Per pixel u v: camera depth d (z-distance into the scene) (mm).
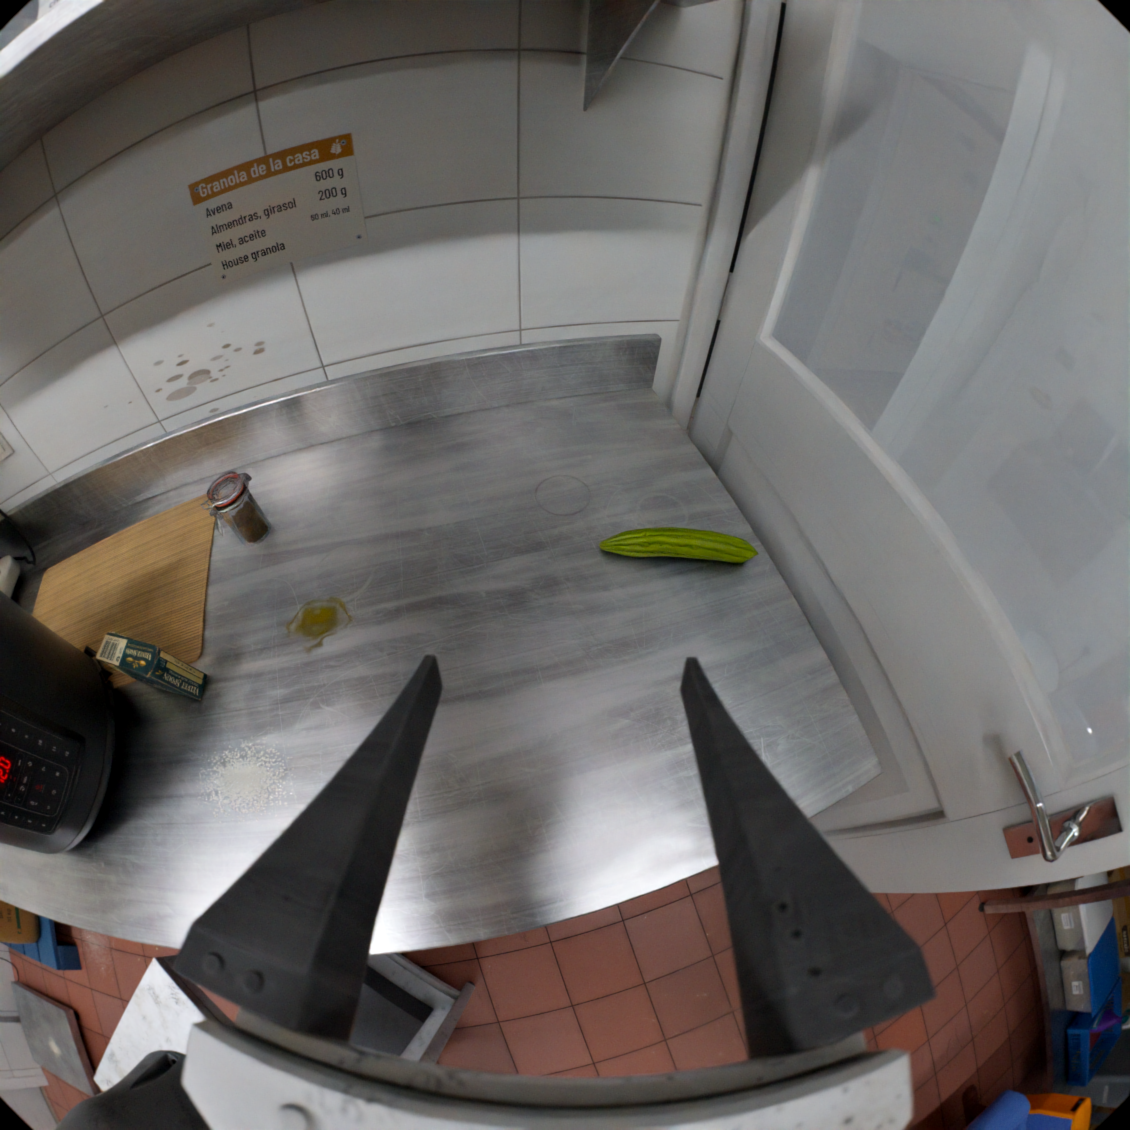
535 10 232
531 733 394
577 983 819
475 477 583
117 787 300
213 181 280
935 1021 577
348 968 60
